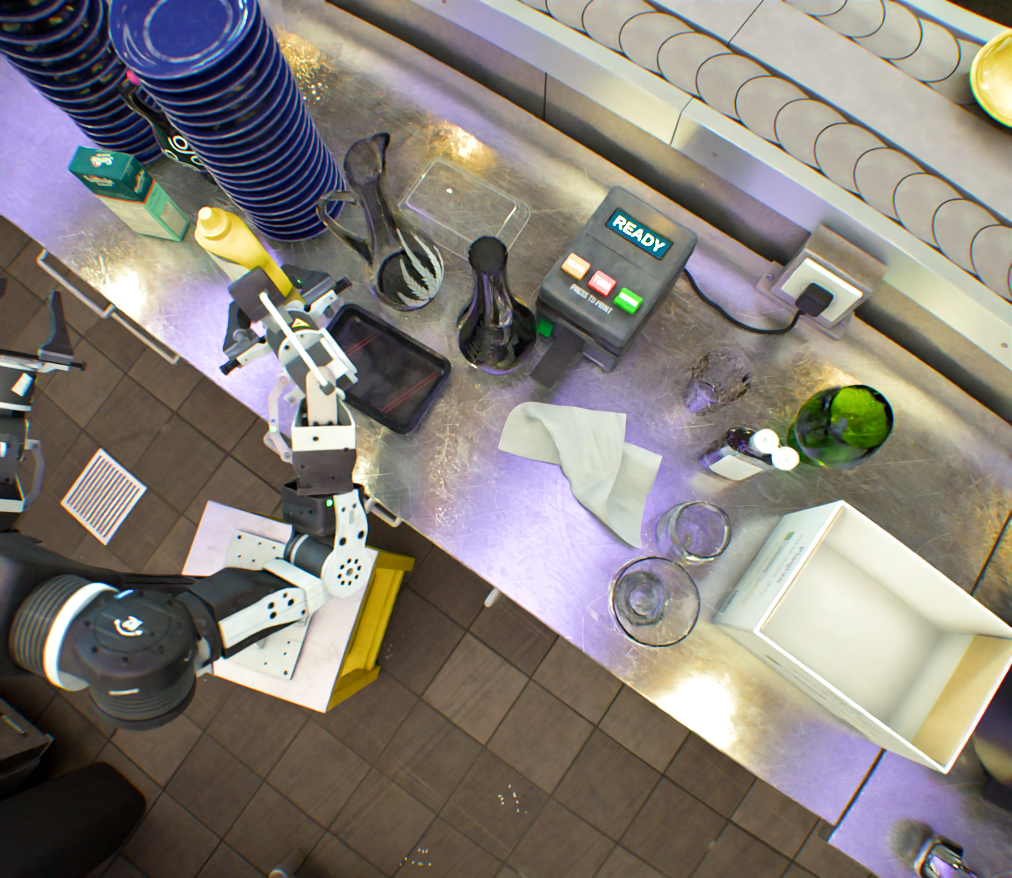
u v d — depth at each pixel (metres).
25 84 1.030
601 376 0.932
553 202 0.984
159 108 0.920
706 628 0.865
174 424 1.829
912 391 0.929
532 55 0.905
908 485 0.902
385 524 1.777
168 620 0.575
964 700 0.715
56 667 0.538
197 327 0.945
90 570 0.625
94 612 0.560
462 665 1.706
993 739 0.800
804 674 0.719
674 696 0.848
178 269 0.963
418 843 1.622
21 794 1.369
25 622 0.541
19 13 0.719
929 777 0.853
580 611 0.868
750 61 0.851
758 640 0.728
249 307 0.670
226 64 0.628
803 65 0.847
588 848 1.621
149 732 1.666
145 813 1.624
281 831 1.622
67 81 0.881
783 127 0.831
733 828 1.629
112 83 0.817
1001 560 0.911
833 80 0.843
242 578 0.651
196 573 1.284
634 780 1.653
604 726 1.678
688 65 0.849
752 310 0.952
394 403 0.922
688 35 0.859
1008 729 0.769
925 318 0.886
